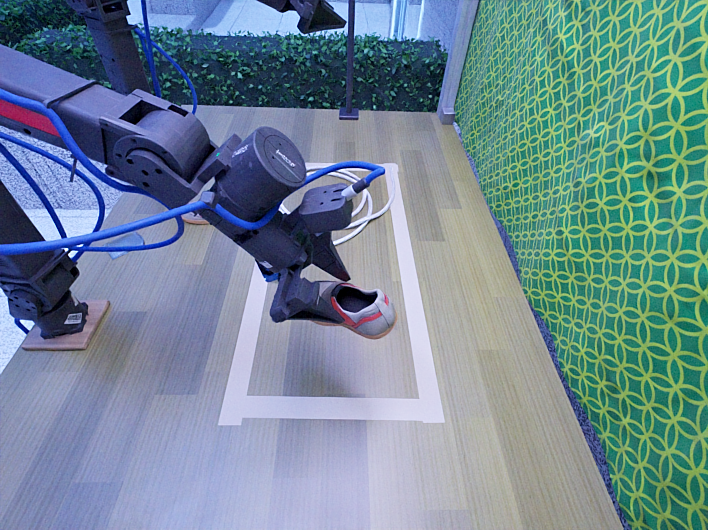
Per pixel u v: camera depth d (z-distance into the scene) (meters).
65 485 0.462
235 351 0.595
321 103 1.742
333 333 0.625
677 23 0.397
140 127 0.312
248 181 0.326
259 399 0.544
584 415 0.977
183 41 1.609
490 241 0.797
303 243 0.407
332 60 1.625
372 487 0.474
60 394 0.538
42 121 0.313
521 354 0.613
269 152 0.326
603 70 0.521
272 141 0.335
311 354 0.597
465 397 0.559
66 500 0.452
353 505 0.460
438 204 0.878
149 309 0.643
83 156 0.316
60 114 0.305
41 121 0.313
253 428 0.516
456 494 0.472
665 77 0.408
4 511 0.442
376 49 1.641
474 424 0.533
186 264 0.717
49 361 0.571
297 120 1.131
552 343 1.114
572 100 0.587
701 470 0.368
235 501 0.457
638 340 0.448
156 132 0.315
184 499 0.457
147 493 0.460
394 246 0.774
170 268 0.708
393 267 0.734
